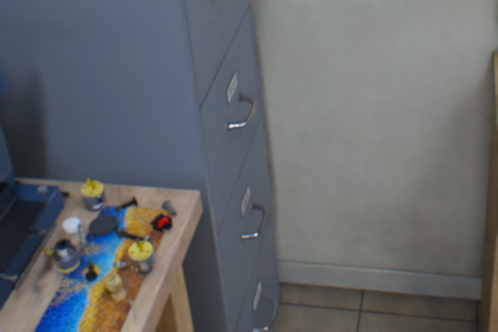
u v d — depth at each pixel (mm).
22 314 1291
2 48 1585
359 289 2477
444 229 2315
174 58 1526
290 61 2125
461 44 2013
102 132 1647
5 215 1400
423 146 2185
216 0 1690
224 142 1789
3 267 1295
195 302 1850
